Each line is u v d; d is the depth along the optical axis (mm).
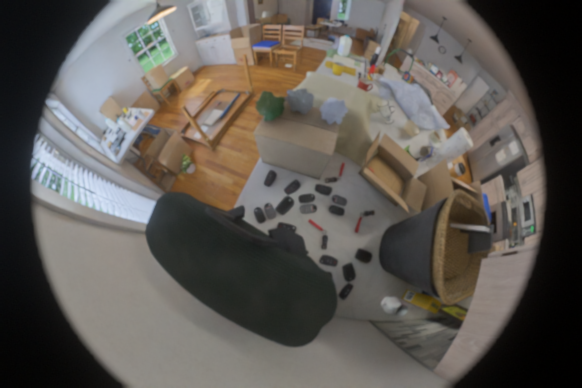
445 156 638
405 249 329
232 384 63
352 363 148
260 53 2429
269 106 400
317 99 582
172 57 1786
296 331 121
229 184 1575
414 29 1743
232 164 1656
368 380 79
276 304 134
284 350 188
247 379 83
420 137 727
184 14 1071
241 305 132
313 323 127
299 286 147
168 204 176
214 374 70
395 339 224
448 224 294
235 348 151
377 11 2214
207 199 1517
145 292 151
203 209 199
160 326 104
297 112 485
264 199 587
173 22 1045
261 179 615
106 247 144
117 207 412
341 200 582
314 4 3001
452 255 257
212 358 103
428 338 161
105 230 180
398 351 158
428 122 729
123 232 257
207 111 1960
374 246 520
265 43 2000
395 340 217
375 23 2862
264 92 411
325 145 438
